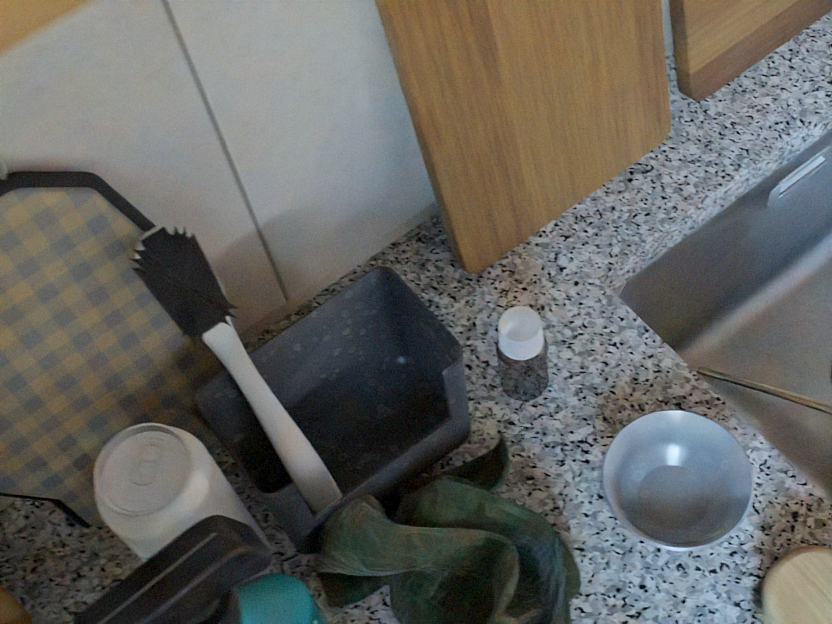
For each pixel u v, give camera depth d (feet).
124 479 1.997
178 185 2.264
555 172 2.725
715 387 3.361
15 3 0.636
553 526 2.432
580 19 2.484
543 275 2.761
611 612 2.325
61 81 1.914
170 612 1.574
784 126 2.912
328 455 2.563
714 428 2.374
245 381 2.273
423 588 2.374
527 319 2.401
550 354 2.647
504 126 2.533
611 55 2.609
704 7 2.771
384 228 2.831
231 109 2.211
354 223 2.735
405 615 2.355
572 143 2.702
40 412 2.225
